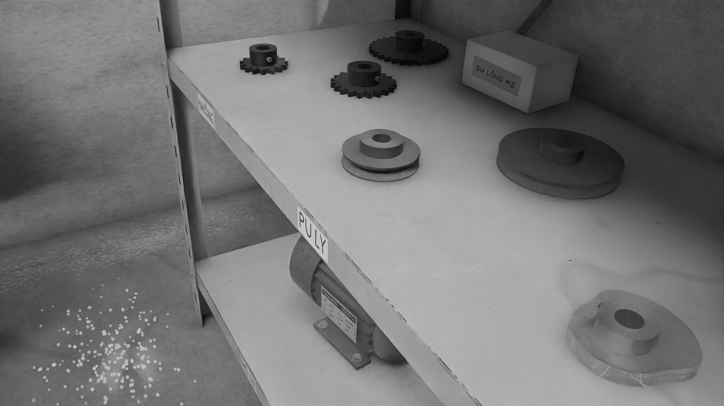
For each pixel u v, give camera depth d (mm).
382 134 639
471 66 818
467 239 534
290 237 1199
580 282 490
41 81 1233
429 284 482
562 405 387
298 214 583
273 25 1418
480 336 436
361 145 625
